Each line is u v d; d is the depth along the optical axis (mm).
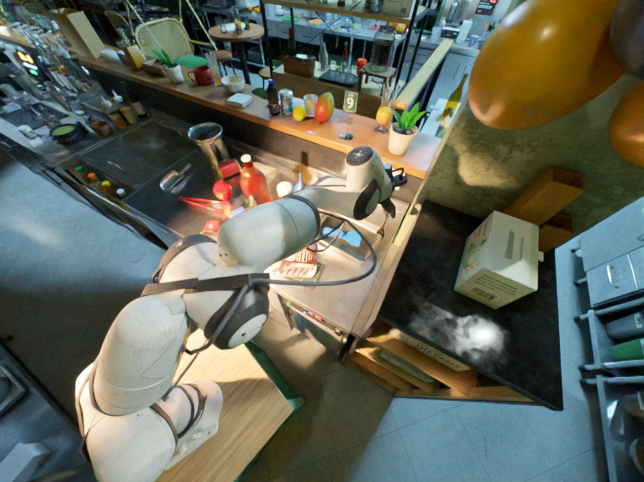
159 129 1621
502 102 365
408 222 926
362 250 1035
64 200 2422
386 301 585
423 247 682
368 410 1420
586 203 578
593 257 1809
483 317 564
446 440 1343
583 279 1864
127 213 1421
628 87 417
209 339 309
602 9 286
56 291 1840
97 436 375
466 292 584
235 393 728
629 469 1166
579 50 297
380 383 1419
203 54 4802
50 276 1915
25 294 1822
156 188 1258
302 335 1670
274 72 2235
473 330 546
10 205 2371
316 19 3442
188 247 373
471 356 513
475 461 1292
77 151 1444
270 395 726
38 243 2104
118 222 2259
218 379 749
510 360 509
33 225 2224
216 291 329
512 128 404
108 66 1611
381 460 1290
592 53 297
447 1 2964
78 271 1945
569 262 2058
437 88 3137
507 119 383
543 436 1359
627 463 1179
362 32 3206
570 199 528
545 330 548
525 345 528
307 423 1380
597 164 514
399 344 794
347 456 1298
